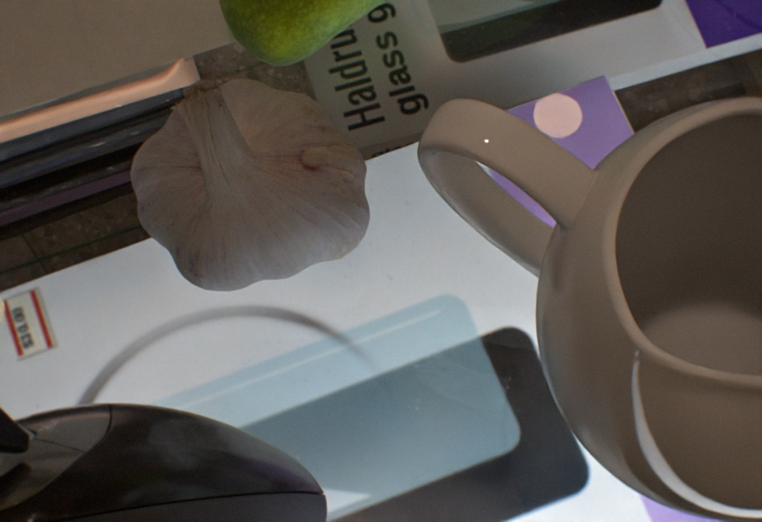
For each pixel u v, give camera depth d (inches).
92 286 20.68
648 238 14.81
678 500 12.45
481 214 13.63
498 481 19.62
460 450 19.77
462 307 20.51
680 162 13.97
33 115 20.67
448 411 19.97
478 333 20.37
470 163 13.36
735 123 13.07
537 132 11.96
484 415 19.95
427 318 20.46
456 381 20.12
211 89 13.03
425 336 20.36
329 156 14.28
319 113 14.55
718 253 14.99
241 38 15.62
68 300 20.60
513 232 13.91
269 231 14.08
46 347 20.36
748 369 14.62
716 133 13.41
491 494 19.55
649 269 15.00
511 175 11.88
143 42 16.50
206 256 14.18
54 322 20.49
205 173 13.69
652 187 14.24
